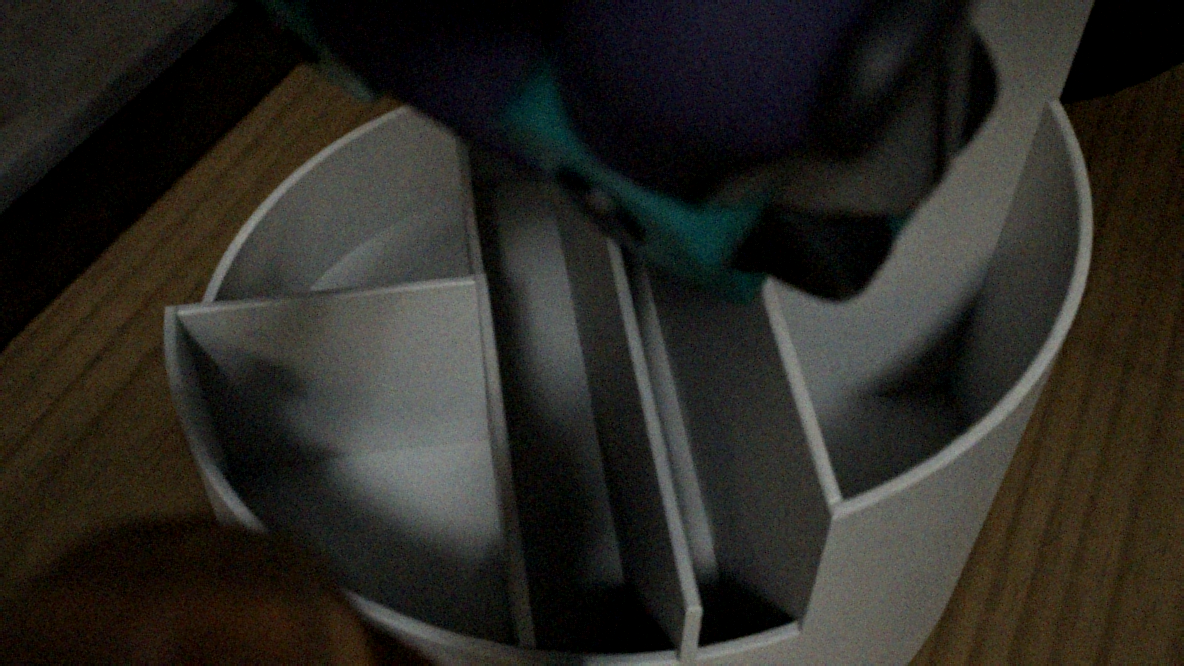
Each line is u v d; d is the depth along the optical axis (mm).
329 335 210
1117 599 221
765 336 169
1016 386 159
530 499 230
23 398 245
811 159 68
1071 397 249
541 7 62
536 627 213
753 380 178
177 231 275
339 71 79
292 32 78
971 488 166
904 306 227
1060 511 232
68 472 234
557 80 56
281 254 247
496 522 226
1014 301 211
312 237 255
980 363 229
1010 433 165
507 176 281
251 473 232
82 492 232
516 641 185
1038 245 199
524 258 268
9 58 305
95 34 312
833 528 148
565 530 226
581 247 230
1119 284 269
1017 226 209
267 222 239
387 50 69
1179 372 254
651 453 169
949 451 152
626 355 184
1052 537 229
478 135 67
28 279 249
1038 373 160
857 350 235
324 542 223
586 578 219
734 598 209
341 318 207
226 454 229
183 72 267
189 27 252
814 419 155
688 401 232
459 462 234
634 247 69
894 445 238
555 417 241
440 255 268
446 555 222
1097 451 241
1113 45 261
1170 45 261
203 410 212
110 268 267
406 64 68
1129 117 304
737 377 189
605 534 225
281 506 228
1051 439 243
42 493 231
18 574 221
